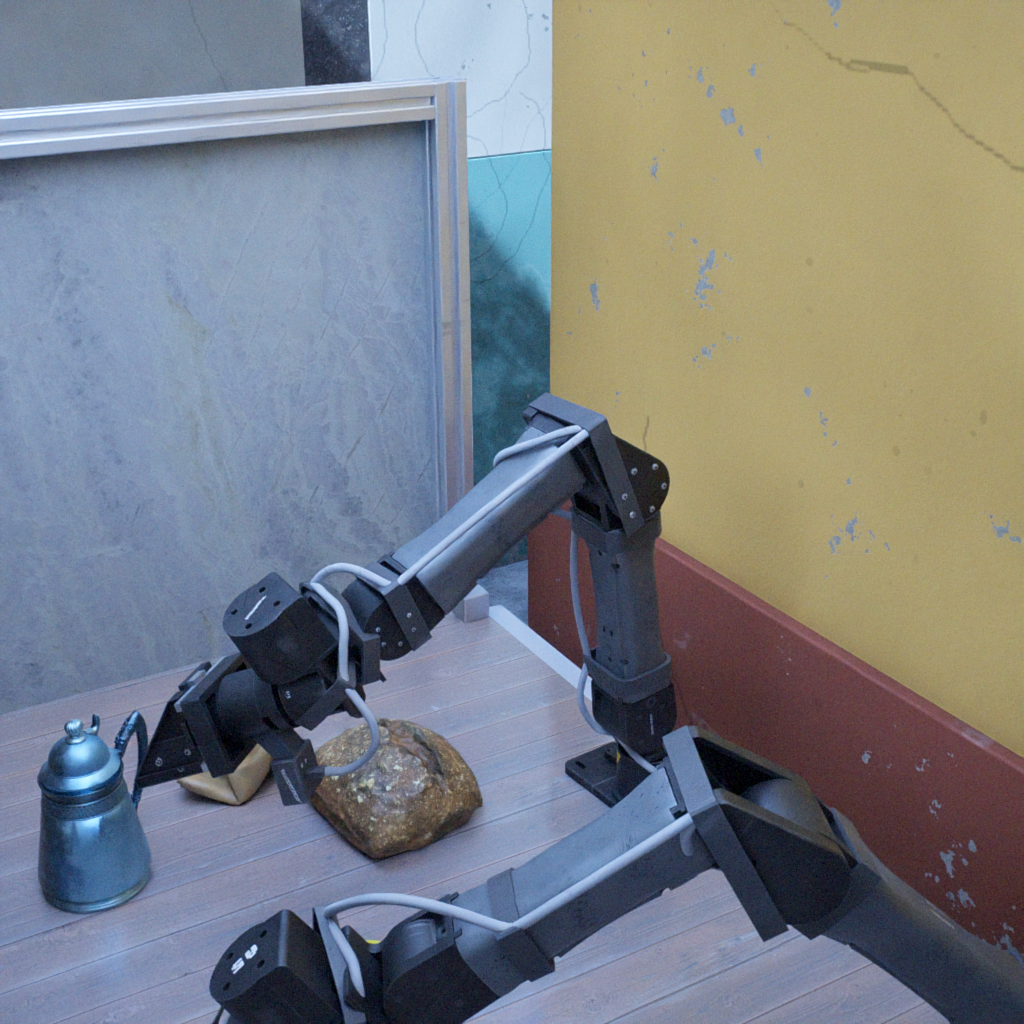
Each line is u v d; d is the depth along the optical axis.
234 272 1.582
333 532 1.765
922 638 1.368
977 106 1.177
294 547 1.745
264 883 1.350
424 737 1.421
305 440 1.700
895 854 1.440
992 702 1.307
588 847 0.907
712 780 0.932
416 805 1.372
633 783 1.428
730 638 1.608
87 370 1.537
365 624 1.171
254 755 1.459
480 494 1.220
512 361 3.479
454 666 1.721
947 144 1.213
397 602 1.173
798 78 1.351
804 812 0.909
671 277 1.592
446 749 1.430
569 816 1.444
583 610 1.883
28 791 1.489
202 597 1.705
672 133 1.535
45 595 1.604
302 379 1.670
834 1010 1.194
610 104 1.622
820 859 0.882
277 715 1.171
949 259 1.238
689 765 0.892
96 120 1.413
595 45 1.623
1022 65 1.131
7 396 1.504
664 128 1.546
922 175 1.244
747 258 1.472
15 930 1.292
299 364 1.661
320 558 1.769
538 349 3.507
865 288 1.334
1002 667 1.287
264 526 1.713
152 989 1.222
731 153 1.458
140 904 1.323
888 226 1.292
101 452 1.578
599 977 1.232
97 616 1.645
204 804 1.466
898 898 0.930
